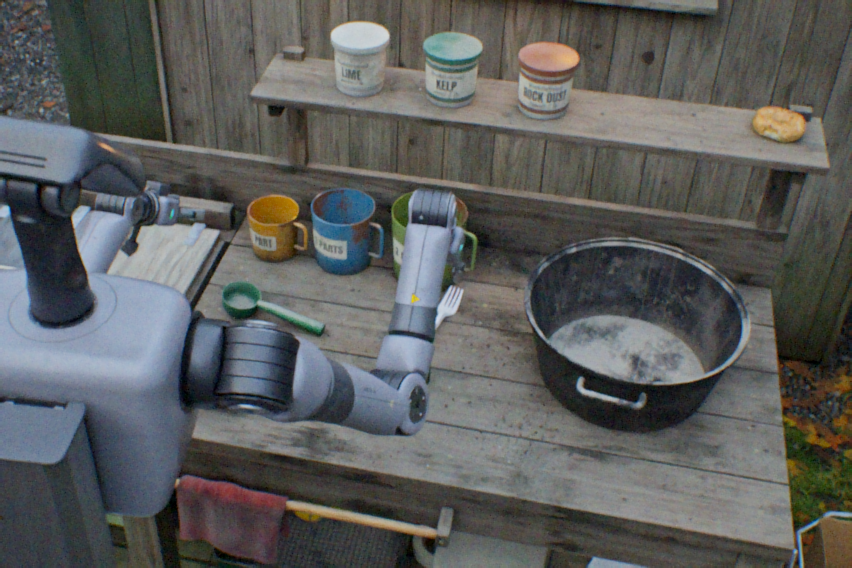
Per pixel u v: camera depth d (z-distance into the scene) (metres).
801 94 2.708
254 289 2.070
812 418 3.046
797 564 2.657
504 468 1.765
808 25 2.599
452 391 1.904
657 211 2.099
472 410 1.868
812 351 3.181
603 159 2.951
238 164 2.250
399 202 2.112
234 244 2.238
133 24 3.681
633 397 1.741
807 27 2.602
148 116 3.905
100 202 1.832
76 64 3.771
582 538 1.749
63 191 1.144
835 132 2.748
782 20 2.606
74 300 1.235
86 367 1.203
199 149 2.262
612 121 1.899
